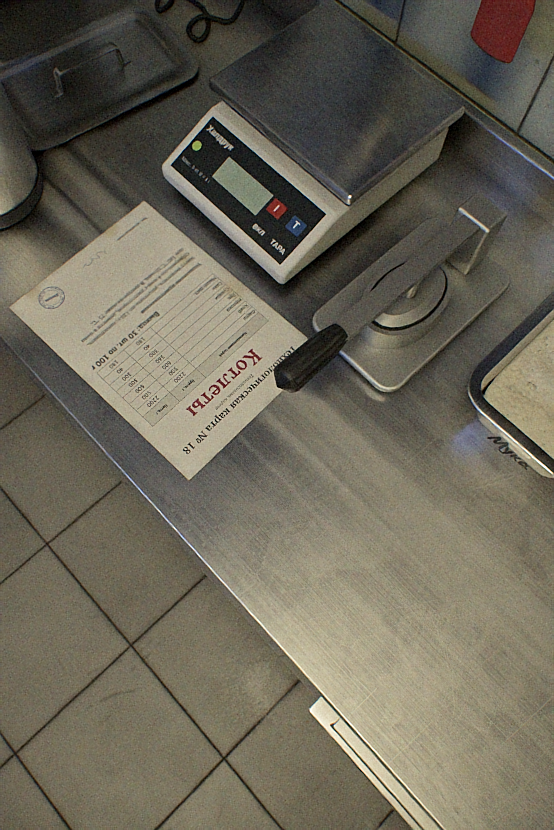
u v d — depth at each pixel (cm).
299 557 66.9
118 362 74.2
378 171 72.2
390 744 61.0
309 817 132.9
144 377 73.6
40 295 77.1
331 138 73.7
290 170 75.7
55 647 143.4
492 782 60.1
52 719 138.3
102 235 80.2
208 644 144.2
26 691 140.2
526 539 68.1
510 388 70.5
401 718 61.8
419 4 79.1
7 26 92.4
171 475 69.8
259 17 94.1
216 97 88.6
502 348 68.6
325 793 134.5
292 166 75.9
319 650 63.8
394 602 65.6
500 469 70.7
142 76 89.4
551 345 72.2
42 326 75.6
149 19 92.5
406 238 79.2
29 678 141.1
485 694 62.7
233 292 77.8
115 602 147.0
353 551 67.3
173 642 144.2
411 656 63.8
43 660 142.4
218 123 78.4
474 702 62.5
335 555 67.1
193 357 74.6
